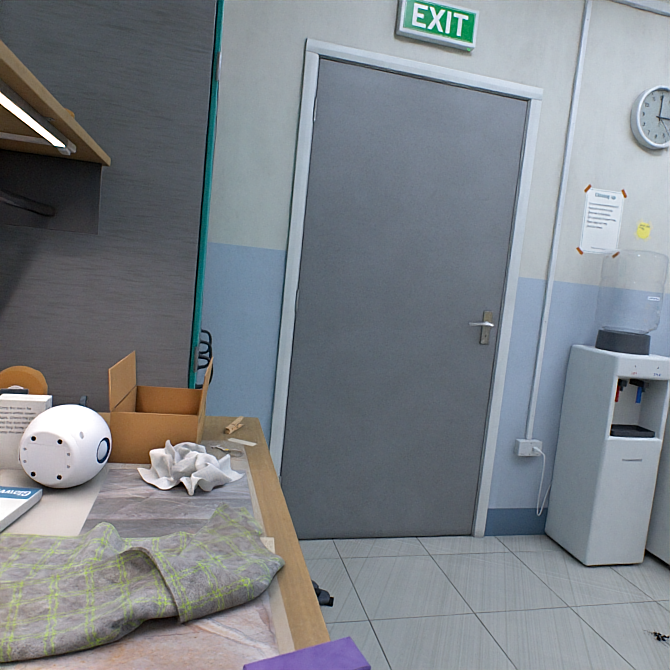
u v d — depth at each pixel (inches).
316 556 87.46
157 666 17.79
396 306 91.24
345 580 81.39
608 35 94.86
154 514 28.33
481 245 93.75
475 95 90.23
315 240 86.51
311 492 91.45
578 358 97.81
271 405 87.88
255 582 21.51
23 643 17.53
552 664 67.39
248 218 83.47
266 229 84.34
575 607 80.45
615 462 91.00
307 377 88.89
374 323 90.63
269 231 84.49
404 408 93.84
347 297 88.94
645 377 90.51
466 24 86.69
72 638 17.84
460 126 90.23
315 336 88.40
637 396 94.22
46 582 21.22
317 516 92.24
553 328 99.19
